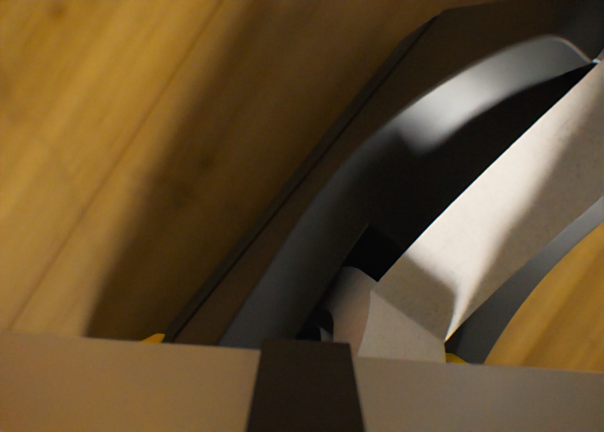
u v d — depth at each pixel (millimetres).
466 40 128
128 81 159
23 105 156
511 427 53
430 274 129
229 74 164
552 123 115
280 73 166
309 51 166
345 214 138
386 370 62
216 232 170
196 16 160
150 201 165
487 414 55
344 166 136
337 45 167
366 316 124
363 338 120
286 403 51
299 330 135
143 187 165
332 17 166
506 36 118
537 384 62
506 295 148
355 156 135
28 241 162
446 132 132
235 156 167
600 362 200
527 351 194
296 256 135
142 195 165
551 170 120
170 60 160
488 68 121
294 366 59
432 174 137
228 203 169
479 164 135
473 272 129
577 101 113
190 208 168
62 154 159
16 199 159
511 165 119
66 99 157
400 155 136
